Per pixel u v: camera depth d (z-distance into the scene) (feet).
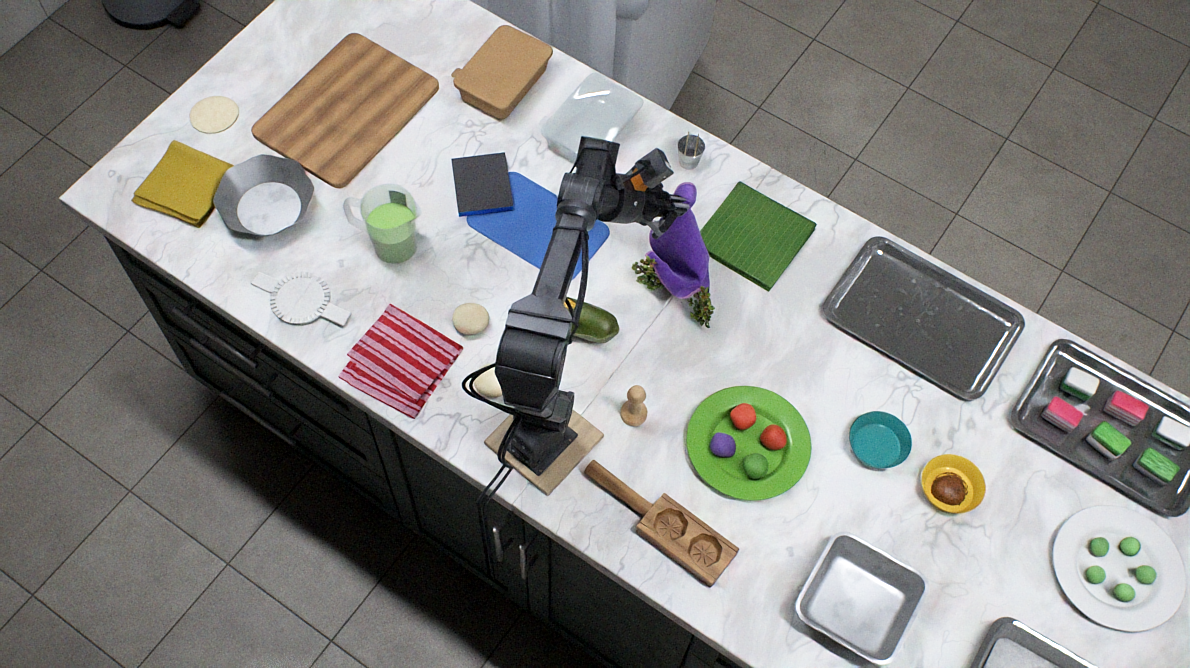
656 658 7.296
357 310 6.810
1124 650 5.993
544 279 5.259
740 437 6.479
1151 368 9.810
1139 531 6.231
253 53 7.648
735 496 6.273
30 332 9.811
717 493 6.340
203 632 8.718
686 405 6.570
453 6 7.851
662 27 9.137
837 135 10.839
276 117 7.363
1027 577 6.157
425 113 7.451
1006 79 11.161
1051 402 6.485
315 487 9.237
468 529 7.781
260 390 7.521
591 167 5.701
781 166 10.674
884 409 6.577
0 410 9.492
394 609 8.815
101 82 10.992
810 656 5.957
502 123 7.424
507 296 6.866
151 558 8.963
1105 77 11.189
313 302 6.793
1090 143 10.839
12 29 11.054
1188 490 6.328
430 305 6.832
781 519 6.280
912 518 6.293
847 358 6.716
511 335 5.104
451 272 6.933
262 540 9.039
